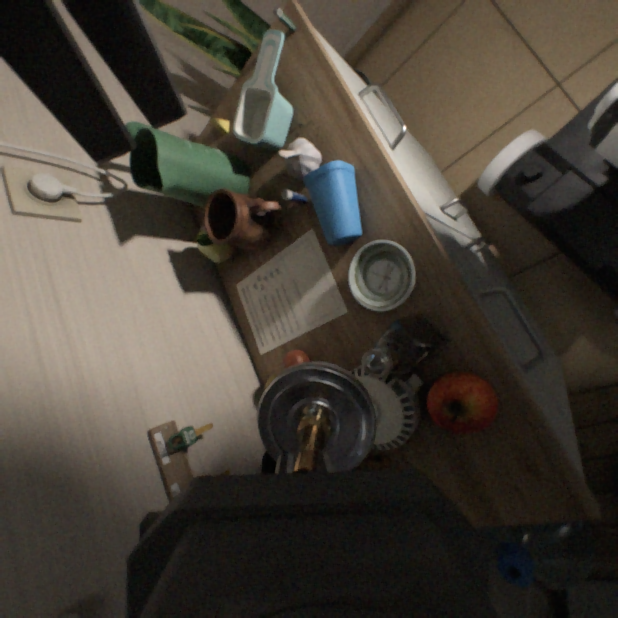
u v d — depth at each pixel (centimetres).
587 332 97.9
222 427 52.1
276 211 51.4
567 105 96.3
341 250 48.4
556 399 53.0
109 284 49.9
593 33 91.7
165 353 51.1
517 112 103.6
